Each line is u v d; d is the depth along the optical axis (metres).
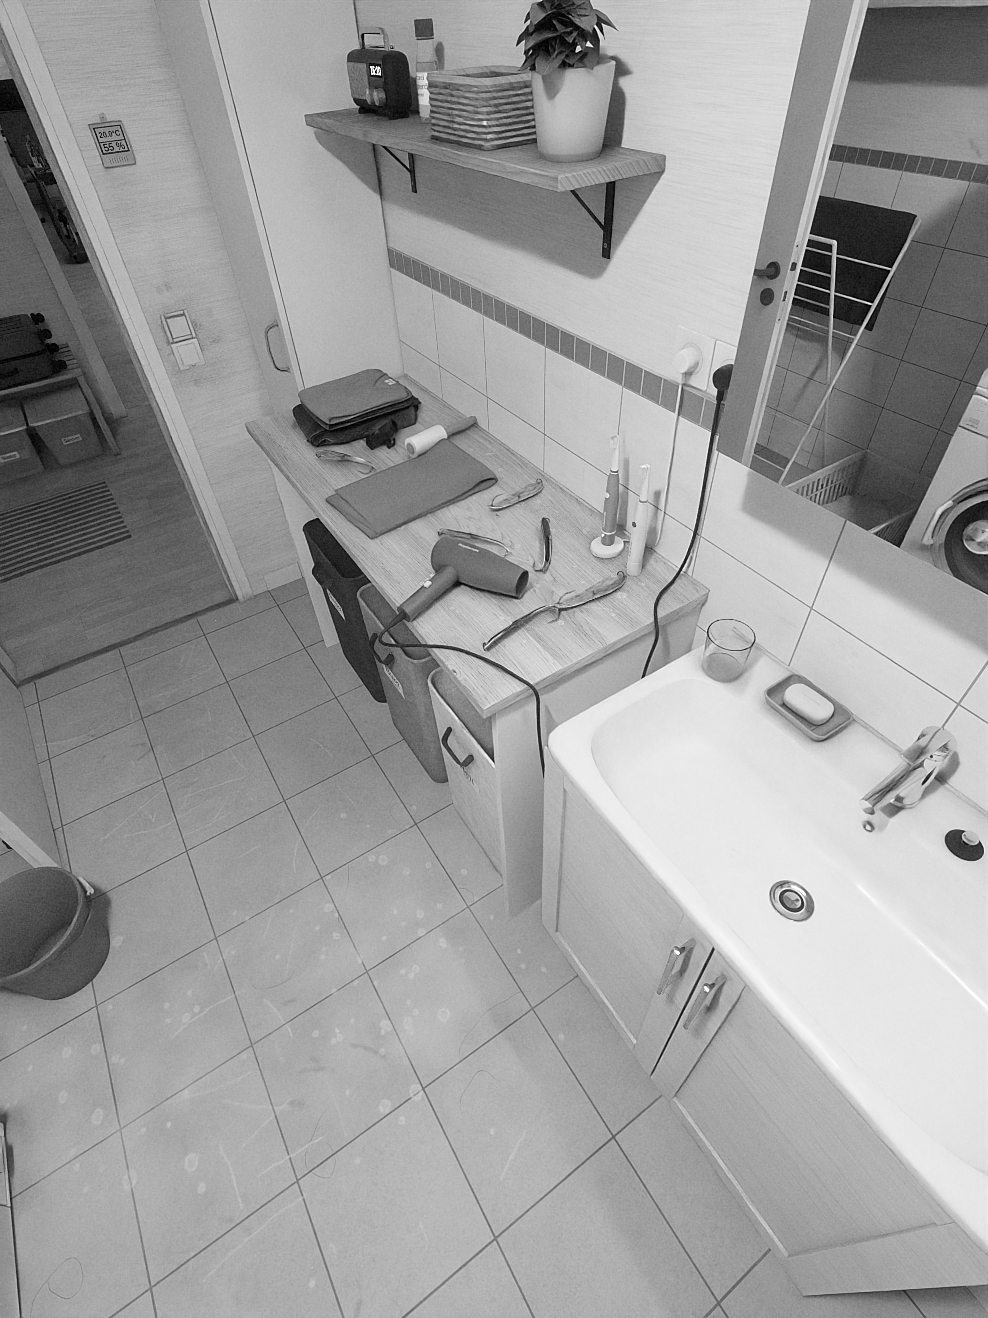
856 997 0.934
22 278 3.400
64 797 2.094
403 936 1.739
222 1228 1.343
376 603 1.932
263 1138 1.445
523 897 1.720
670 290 1.082
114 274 1.875
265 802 2.048
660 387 1.179
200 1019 1.620
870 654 1.034
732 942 0.861
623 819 0.993
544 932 1.730
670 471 1.245
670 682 1.185
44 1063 1.568
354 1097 1.491
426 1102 1.478
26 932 1.719
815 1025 0.790
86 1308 1.269
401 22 1.388
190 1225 1.348
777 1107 0.960
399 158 1.610
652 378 1.186
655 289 1.108
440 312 1.733
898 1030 0.902
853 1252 0.926
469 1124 1.446
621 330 1.214
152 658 2.521
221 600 2.745
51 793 2.107
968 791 0.986
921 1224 0.765
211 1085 1.520
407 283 1.821
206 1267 1.302
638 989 1.261
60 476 3.535
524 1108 1.462
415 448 1.670
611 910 1.209
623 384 1.256
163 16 1.585
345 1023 1.599
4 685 2.265
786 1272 1.260
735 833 1.119
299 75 1.513
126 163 1.752
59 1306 1.273
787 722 1.106
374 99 1.348
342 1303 1.258
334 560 2.251
